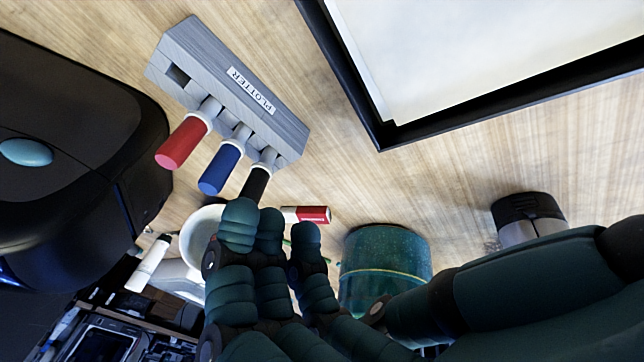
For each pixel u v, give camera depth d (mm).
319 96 191
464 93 154
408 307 74
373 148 219
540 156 195
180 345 2313
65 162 173
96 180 182
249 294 66
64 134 178
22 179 161
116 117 197
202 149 262
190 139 146
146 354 2255
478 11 123
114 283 2231
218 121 184
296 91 192
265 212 89
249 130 185
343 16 135
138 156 210
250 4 153
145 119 212
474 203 247
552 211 204
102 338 2177
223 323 59
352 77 164
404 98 163
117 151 194
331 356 60
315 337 67
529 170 206
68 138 178
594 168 194
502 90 154
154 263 422
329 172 252
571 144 183
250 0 152
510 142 191
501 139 190
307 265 92
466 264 64
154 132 221
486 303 52
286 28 160
